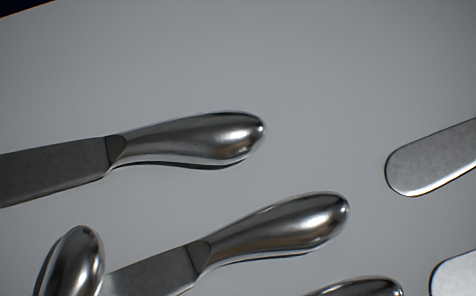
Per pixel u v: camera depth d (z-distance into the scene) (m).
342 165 0.390
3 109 0.395
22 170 0.377
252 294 0.361
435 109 0.406
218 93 0.404
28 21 0.417
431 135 0.394
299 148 0.393
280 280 0.364
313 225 0.354
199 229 0.373
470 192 0.387
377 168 0.390
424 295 0.364
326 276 0.366
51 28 0.416
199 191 0.381
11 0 0.981
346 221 0.361
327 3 0.431
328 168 0.389
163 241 0.370
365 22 0.426
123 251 0.367
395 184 0.385
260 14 0.426
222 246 0.354
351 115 0.402
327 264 0.368
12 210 0.373
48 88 0.401
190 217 0.375
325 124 0.399
